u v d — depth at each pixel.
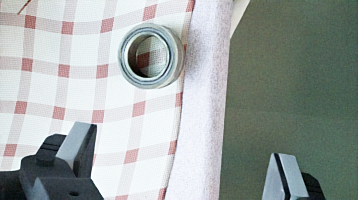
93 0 0.575
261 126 1.436
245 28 1.442
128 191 0.569
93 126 0.226
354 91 1.378
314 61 1.401
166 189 0.560
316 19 1.398
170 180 0.559
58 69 0.586
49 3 0.587
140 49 0.563
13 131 0.601
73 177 0.183
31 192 0.173
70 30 0.582
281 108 1.423
